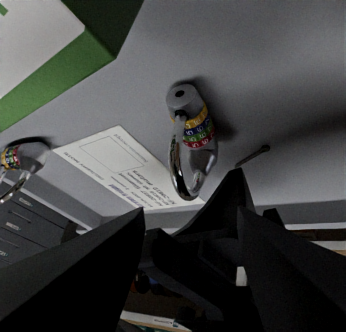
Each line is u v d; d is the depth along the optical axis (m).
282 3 0.147
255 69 0.182
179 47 0.180
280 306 0.069
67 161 0.332
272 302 0.074
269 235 0.077
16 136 0.309
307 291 0.055
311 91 0.187
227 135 0.239
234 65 0.183
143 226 0.113
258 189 0.299
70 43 0.107
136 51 0.189
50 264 0.063
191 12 0.161
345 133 0.211
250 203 0.171
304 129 0.216
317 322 0.052
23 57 0.117
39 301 0.052
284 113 0.207
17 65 0.121
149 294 2.089
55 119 0.269
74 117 0.261
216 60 0.183
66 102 0.246
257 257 0.084
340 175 0.253
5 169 0.315
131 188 0.353
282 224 0.222
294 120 0.211
